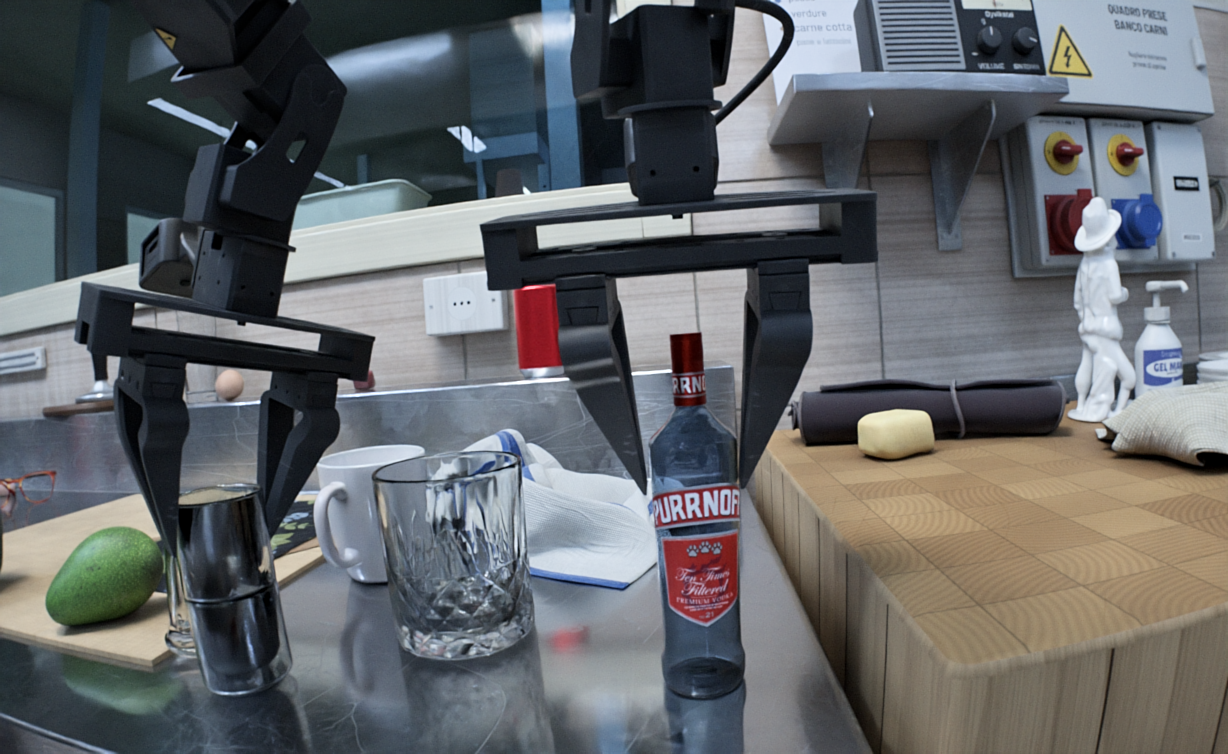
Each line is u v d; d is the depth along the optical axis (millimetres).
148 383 211
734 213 848
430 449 725
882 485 388
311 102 248
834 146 823
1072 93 700
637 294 864
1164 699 158
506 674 287
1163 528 231
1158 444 329
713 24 221
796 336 213
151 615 336
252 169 230
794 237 217
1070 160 722
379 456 475
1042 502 305
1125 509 267
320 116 254
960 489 355
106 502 700
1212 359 622
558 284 223
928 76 625
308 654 306
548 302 773
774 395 231
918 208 826
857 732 213
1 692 222
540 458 582
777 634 306
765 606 342
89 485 779
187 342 226
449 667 295
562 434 711
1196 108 680
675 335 259
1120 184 727
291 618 354
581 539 451
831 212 222
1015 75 615
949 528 289
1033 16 632
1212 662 156
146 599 335
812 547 372
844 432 533
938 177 816
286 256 269
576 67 224
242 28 215
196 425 753
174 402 220
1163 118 720
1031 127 736
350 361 309
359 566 408
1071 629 169
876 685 239
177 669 276
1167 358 614
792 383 228
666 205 209
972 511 309
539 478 468
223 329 921
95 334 191
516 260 222
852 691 278
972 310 826
